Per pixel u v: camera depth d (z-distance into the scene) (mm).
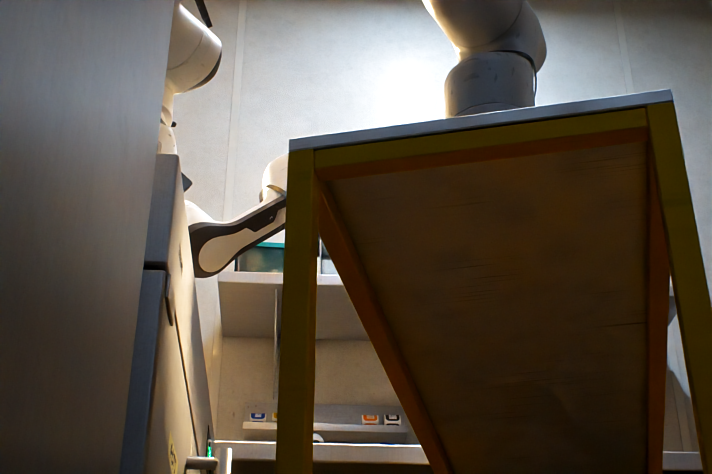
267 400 2801
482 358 1526
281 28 3440
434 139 1080
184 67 1737
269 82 3327
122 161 979
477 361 1535
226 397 2797
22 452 650
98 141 859
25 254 641
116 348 982
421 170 1139
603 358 1527
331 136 1107
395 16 3498
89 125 821
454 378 1583
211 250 1890
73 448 803
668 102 1044
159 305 1193
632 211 1206
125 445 1110
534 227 1234
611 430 1755
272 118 3259
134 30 1022
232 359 2852
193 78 1756
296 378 978
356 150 1093
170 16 1291
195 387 1623
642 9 3588
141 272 1123
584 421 1723
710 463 863
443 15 1376
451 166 1133
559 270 1317
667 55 3493
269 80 3331
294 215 1068
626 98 1055
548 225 1231
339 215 1200
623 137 1049
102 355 911
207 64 1748
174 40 1701
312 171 1091
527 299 1379
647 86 3422
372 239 1256
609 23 3547
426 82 3369
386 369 1497
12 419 624
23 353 644
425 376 1577
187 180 1714
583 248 1273
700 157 3294
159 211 1254
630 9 3585
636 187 1166
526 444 1808
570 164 1130
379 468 2130
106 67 883
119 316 992
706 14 3597
